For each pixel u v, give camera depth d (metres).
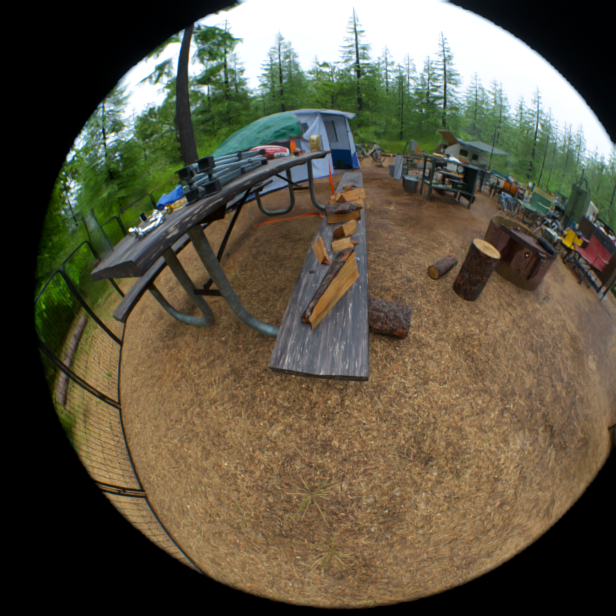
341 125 3.977
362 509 0.364
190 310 1.074
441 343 0.860
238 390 0.715
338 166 5.144
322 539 0.253
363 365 0.371
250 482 0.418
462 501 0.302
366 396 0.709
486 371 0.712
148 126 3.859
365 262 0.619
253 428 0.597
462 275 1.013
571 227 1.344
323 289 0.453
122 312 0.486
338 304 0.492
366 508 0.366
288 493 0.408
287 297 1.131
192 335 0.923
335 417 0.650
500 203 3.128
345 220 0.853
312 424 0.628
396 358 0.826
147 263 0.184
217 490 0.348
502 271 1.197
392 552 0.179
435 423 0.591
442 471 0.434
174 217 0.265
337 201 0.909
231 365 0.804
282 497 0.391
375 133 11.638
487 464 0.392
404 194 2.725
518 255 1.004
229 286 0.683
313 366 0.373
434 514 0.294
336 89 9.036
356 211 0.827
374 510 0.356
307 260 0.640
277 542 0.214
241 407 0.658
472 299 1.035
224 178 0.423
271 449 0.540
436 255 1.413
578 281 1.136
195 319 0.942
